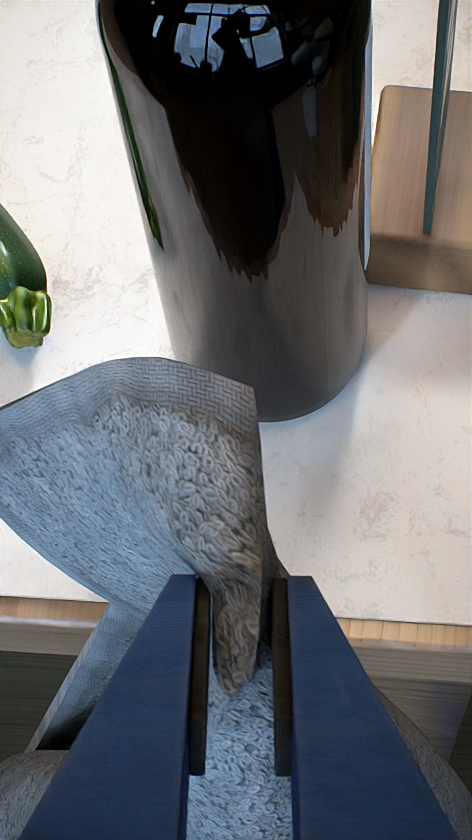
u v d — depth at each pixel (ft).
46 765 1.196
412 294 2.072
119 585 0.952
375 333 2.052
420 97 2.048
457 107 2.038
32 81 2.255
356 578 1.915
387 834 0.532
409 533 1.935
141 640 0.656
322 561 1.927
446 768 1.063
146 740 0.584
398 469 1.971
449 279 2.029
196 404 0.693
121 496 0.768
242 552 0.675
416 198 1.986
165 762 0.571
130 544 0.839
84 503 0.845
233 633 0.679
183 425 0.693
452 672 1.958
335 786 0.558
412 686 2.598
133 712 0.603
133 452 0.721
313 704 0.609
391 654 1.913
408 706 2.724
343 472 1.974
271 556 0.717
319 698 0.614
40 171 2.191
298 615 0.678
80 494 0.840
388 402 2.010
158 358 0.715
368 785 0.558
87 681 1.223
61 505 0.879
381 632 1.893
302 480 1.973
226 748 0.726
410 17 2.257
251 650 0.671
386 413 2.004
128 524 0.801
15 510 0.950
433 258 1.989
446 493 1.953
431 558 1.919
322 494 1.963
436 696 2.644
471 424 1.989
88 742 0.583
